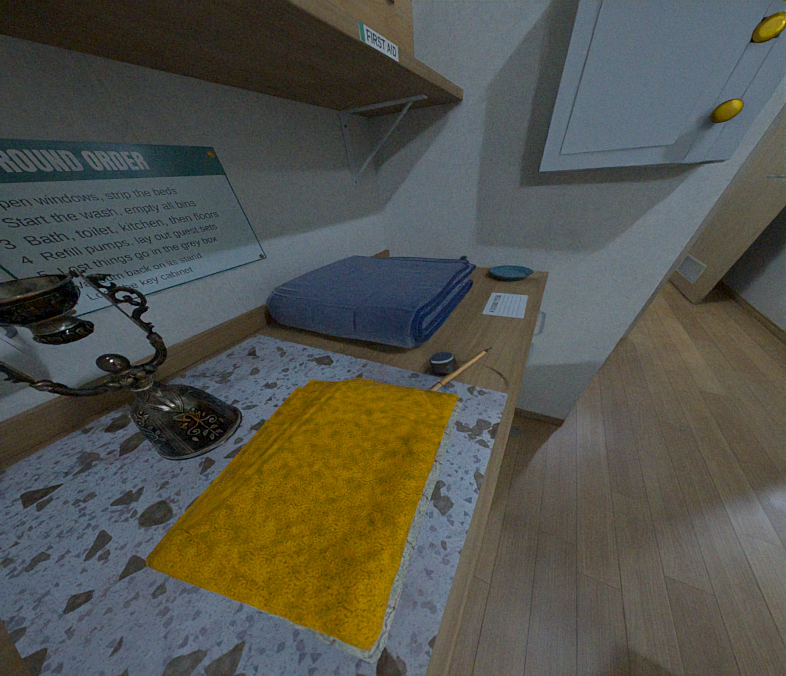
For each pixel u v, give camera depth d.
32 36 0.242
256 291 0.525
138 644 0.169
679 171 0.508
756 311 1.812
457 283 0.534
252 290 0.517
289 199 0.532
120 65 0.300
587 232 0.634
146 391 0.249
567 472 0.979
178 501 0.246
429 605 0.176
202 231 0.414
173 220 0.379
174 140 0.358
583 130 0.455
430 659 0.158
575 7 0.431
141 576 0.200
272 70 0.349
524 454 1.051
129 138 0.322
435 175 0.683
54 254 0.296
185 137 0.367
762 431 1.073
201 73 0.343
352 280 0.514
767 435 1.056
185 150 0.369
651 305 2.055
